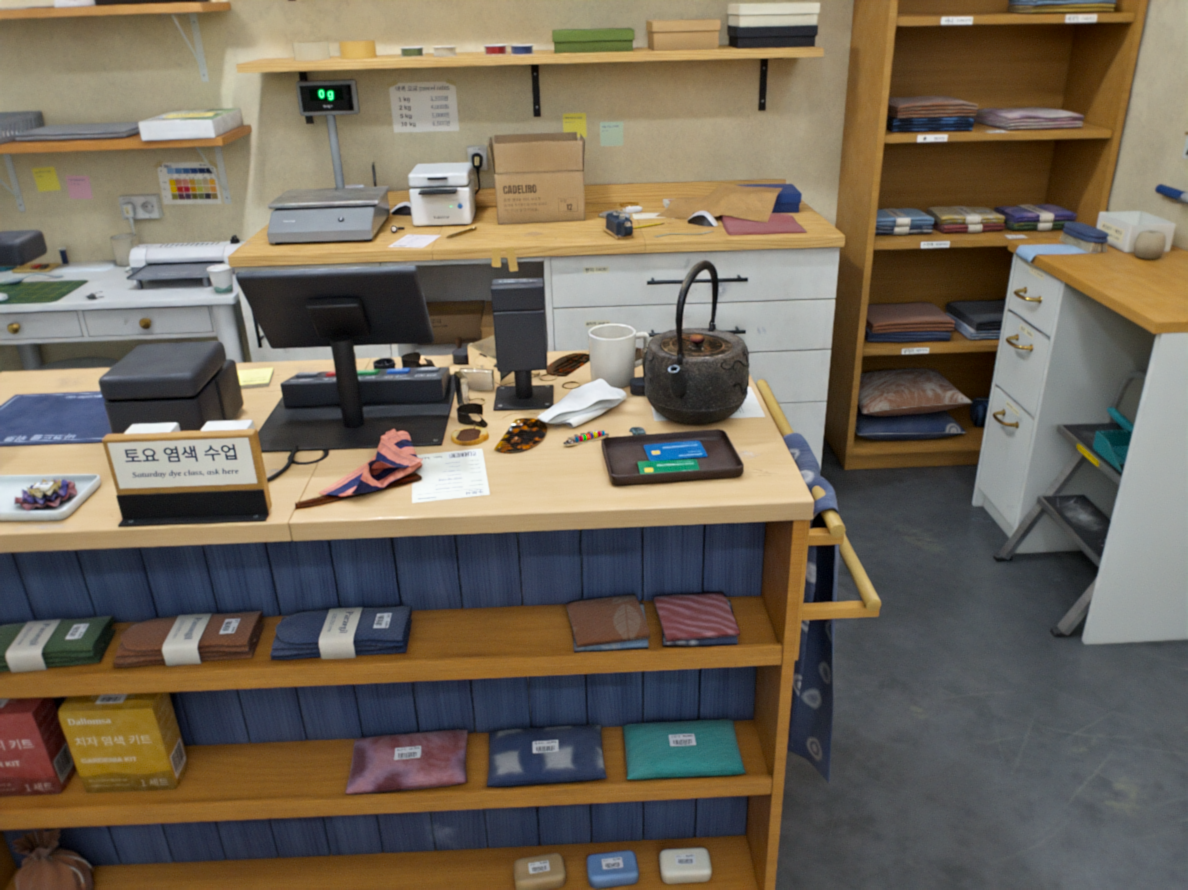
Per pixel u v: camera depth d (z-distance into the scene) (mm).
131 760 1482
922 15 2768
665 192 3146
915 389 3206
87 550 1430
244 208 3131
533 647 1412
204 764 1564
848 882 1770
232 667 1384
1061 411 2579
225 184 3091
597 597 1507
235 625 1418
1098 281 2288
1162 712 2158
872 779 1999
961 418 3424
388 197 3114
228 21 2885
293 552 1447
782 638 1376
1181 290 2209
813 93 3051
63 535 1236
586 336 2788
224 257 2942
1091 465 2658
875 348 3074
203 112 2897
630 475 1302
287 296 1402
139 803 1490
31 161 3036
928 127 2811
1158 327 2017
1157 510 2221
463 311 3135
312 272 1367
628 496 1285
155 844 1701
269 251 2661
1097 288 2237
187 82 2955
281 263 2638
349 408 1481
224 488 1241
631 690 1592
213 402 1445
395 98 2999
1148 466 2168
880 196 3184
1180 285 2246
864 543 2846
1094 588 2366
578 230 2803
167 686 1360
